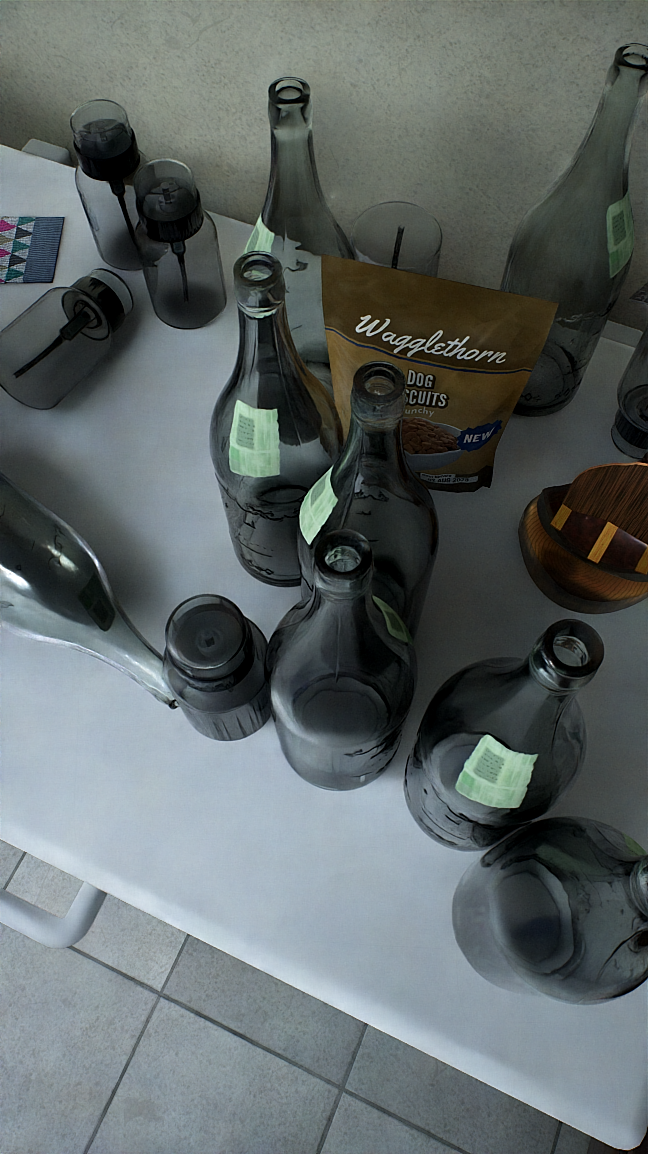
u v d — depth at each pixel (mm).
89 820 534
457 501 635
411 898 512
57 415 672
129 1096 1189
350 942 501
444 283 469
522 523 596
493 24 623
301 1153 1159
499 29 625
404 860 522
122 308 682
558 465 648
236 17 707
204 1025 1228
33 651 584
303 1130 1170
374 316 504
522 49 630
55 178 793
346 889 514
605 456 652
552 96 651
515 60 639
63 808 537
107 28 771
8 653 584
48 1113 1181
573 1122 466
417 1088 1191
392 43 669
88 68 821
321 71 717
